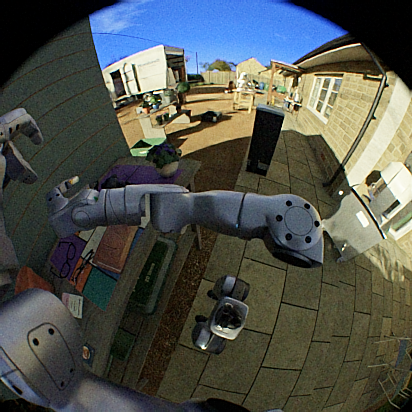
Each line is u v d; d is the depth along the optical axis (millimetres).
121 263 371
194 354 968
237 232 185
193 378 869
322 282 1148
